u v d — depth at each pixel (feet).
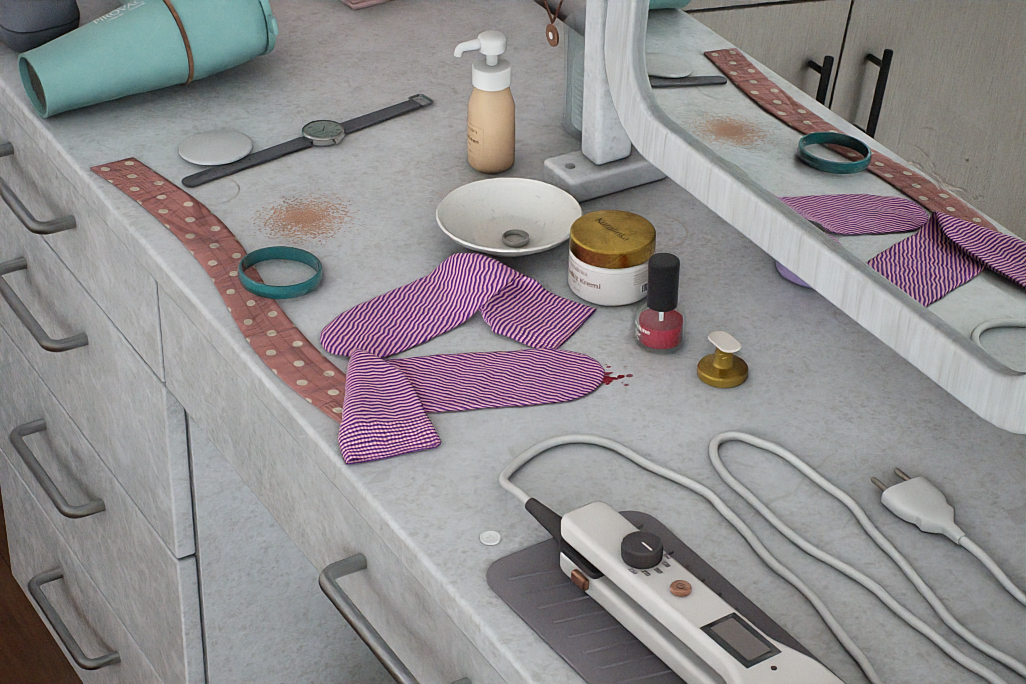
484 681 4.828
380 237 5.845
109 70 6.287
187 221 5.885
